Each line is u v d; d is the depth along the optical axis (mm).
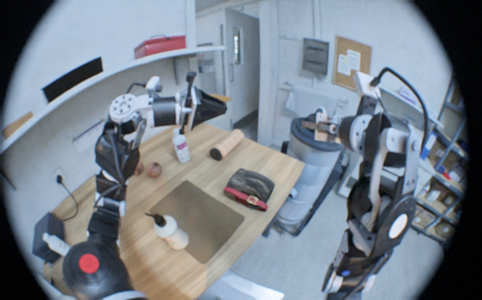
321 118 218
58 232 238
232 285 549
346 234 140
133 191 572
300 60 1397
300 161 738
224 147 711
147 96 211
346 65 1045
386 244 65
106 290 57
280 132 2149
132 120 201
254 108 2864
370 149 112
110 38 346
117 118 181
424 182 477
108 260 95
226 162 720
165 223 320
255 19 1790
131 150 223
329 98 1322
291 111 1859
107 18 263
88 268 64
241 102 2428
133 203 520
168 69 699
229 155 760
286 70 1589
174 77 754
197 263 355
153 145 808
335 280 113
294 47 1341
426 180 454
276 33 1316
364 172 139
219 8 2101
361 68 934
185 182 622
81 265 60
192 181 629
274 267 951
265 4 998
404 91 590
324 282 136
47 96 147
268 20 1128
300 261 954
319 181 756
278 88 1804
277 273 900
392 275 408
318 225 1214
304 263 930
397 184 65
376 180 82
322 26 953
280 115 2004
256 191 512
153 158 760
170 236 321
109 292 57
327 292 114
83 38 230
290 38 1286
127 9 308
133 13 348
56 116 276
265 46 1365
